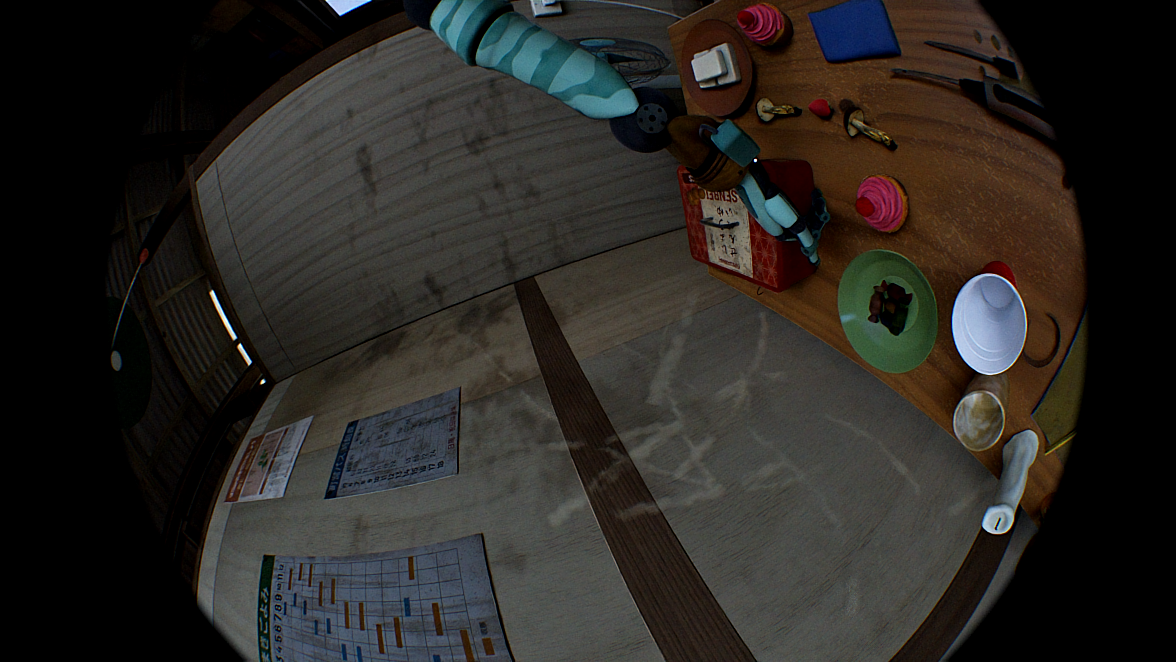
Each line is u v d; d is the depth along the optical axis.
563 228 0.958
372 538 0.289
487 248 0.905
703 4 0.727
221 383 0.824
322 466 0.413
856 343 0.315
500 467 0.393
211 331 0.824
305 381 0.731
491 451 0.421
